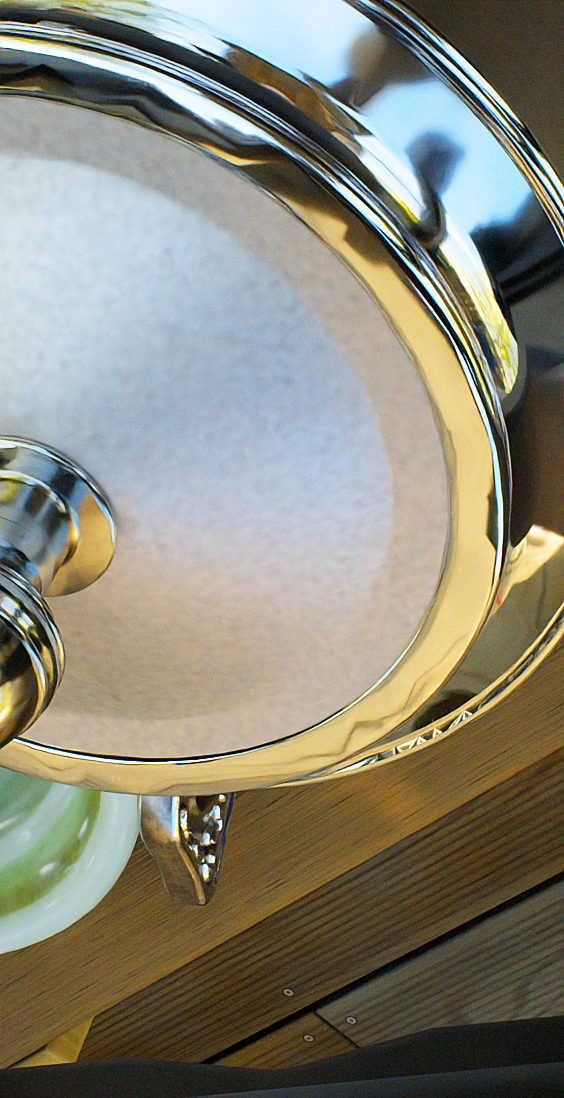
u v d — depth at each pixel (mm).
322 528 160
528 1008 1655
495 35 155
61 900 300
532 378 157
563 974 1620
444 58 145
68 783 188
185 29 146
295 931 1666
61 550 157
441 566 162
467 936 1620
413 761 297
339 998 1707
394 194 148
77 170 148
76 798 298
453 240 151
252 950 1695
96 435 155
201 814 213
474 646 176
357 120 147
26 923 305
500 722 288
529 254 152
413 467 157
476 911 1599
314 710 176
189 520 159
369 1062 105
